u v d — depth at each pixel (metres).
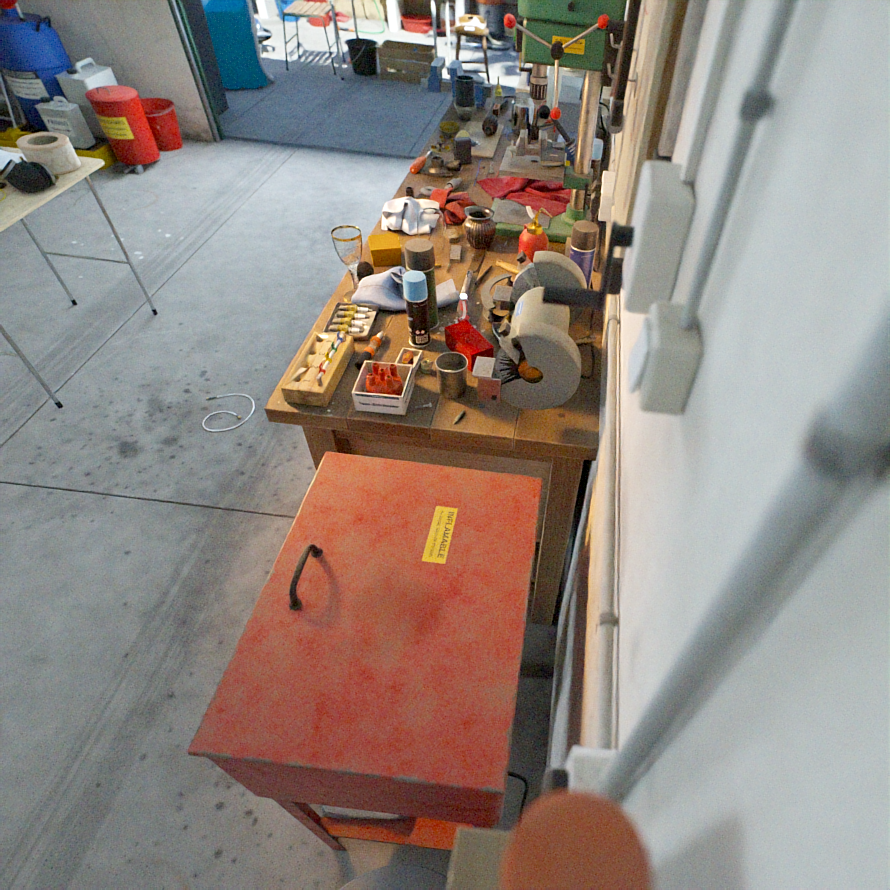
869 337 0.156
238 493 2.164
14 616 1.797
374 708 0.831
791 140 0.293
